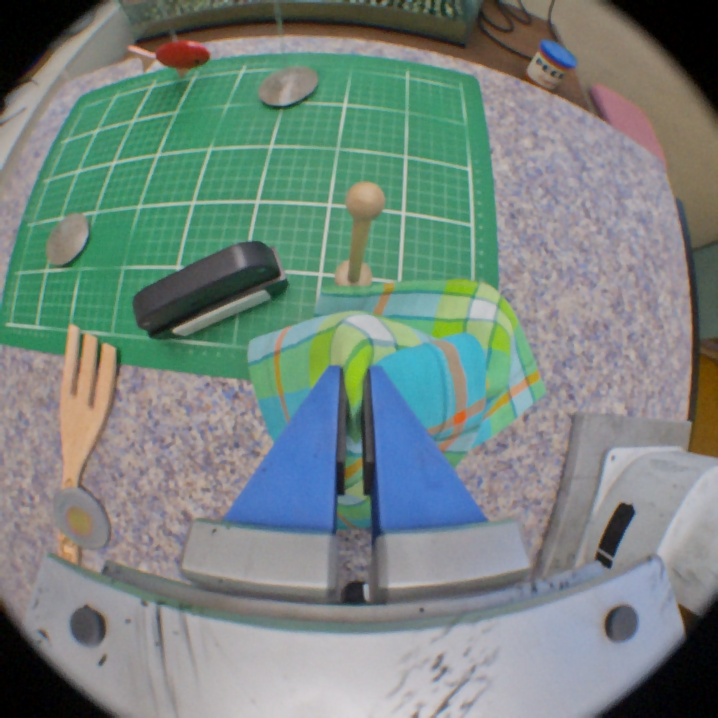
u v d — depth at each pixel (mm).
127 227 191
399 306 185
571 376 205
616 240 215
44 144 191
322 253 197
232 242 194
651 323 213
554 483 201
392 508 55
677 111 400
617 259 214
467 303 189
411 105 207
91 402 185
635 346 211
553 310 207
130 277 189
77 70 302
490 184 206
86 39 268
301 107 202
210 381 192
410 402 107
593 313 209
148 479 186
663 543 111
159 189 193
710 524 93
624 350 210
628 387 208
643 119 421
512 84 219
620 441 190
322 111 203
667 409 211
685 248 227
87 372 178
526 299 206
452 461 154
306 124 202
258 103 201
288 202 198
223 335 191
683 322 217
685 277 221
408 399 106
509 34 343
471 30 337
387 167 203
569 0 282
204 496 188
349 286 162
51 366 184
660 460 161
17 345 180
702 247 894
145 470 186
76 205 189
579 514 185
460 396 117
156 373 190
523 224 209
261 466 62
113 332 187
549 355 205
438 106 209
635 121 416
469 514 53
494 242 204
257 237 195
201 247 193
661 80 346
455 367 113
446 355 112
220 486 189
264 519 52
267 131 200
